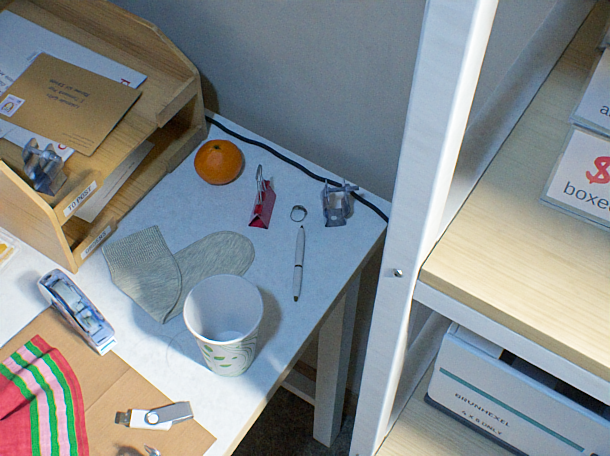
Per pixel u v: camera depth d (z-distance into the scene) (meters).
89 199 1.022
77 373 0.898
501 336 0.511
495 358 0.695
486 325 0.512
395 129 0.965
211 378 0.902
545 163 0.554
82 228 0.999
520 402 0.711
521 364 0.791
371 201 1.040
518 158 0.556
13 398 0.868
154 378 0.901
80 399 0.879
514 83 0.596
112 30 1.028
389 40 0.867
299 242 0.992
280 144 1.125
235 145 1.041
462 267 0.507
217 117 1.116
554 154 0.558
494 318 0.501
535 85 0.596
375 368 0.644
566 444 0.723
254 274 0.977
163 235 1.007
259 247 0.999
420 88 0.391
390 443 0.802
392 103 0.936
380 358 0.626
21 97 0.989
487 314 0.502
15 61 1.024
